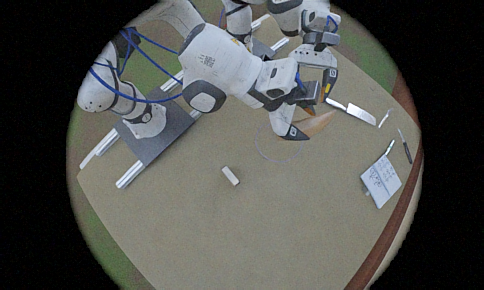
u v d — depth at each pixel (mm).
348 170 688
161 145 654
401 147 728
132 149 646
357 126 746
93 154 674
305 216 635
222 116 735
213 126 721
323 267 585
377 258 603
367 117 758
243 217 628
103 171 653
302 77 806
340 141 722
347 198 657
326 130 734
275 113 341
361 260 591
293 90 307
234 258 589
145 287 1127
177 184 652
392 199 659
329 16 288
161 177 657
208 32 217
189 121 684
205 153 688
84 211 1252
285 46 861
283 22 418
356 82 817
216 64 240
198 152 689
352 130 739
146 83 1604
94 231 1215
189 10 244
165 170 665
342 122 748
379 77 1745
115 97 374
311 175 678
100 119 1488
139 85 1597
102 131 1455
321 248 604
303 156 698
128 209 618
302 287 565
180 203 633
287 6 354
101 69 318
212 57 232
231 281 566
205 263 580
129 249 579
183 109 698
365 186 665
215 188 653
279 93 269
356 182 676
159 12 196
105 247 1188
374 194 648
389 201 657
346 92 795
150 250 583
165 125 677
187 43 220
